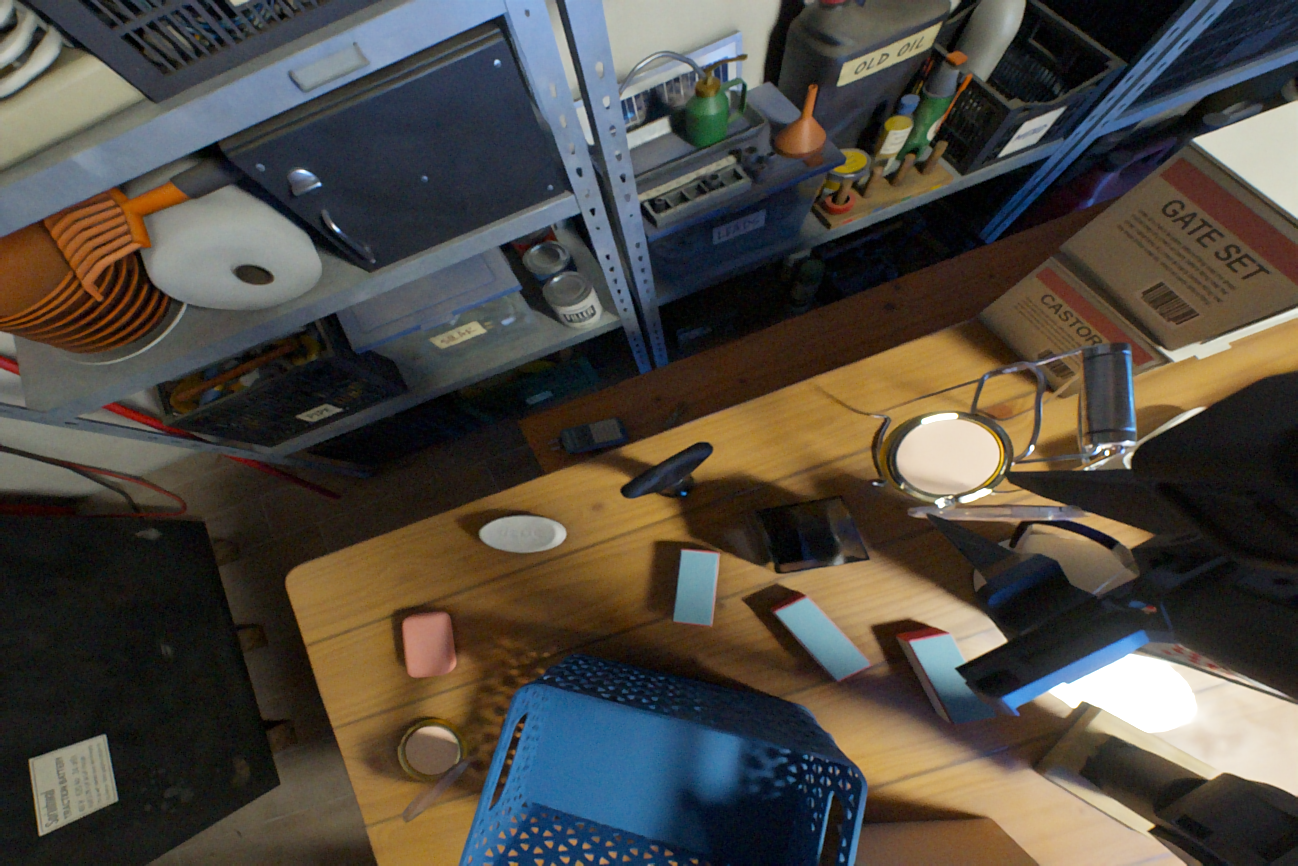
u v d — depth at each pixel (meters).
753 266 0.980
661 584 0.471
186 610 1.210
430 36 0.414
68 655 0.959
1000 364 0.469
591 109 0.531
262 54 0.401
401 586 0.514
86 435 1.265
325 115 0.453
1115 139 1.107
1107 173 0.988
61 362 0.722
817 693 0.426
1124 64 0.771
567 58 0.755
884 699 0.416
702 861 0.397
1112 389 0.261
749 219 0.849
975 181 0.949
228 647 1.250
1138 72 0.785
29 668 0.899
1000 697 0.141
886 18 0.736
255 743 1.176
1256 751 0.368
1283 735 0.367
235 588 1.402
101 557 1.109
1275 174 0.263
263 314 0.679
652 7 0.725
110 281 0.621
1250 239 0.277
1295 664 0.108
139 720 1.000
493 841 0.376
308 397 0.931
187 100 0.404
